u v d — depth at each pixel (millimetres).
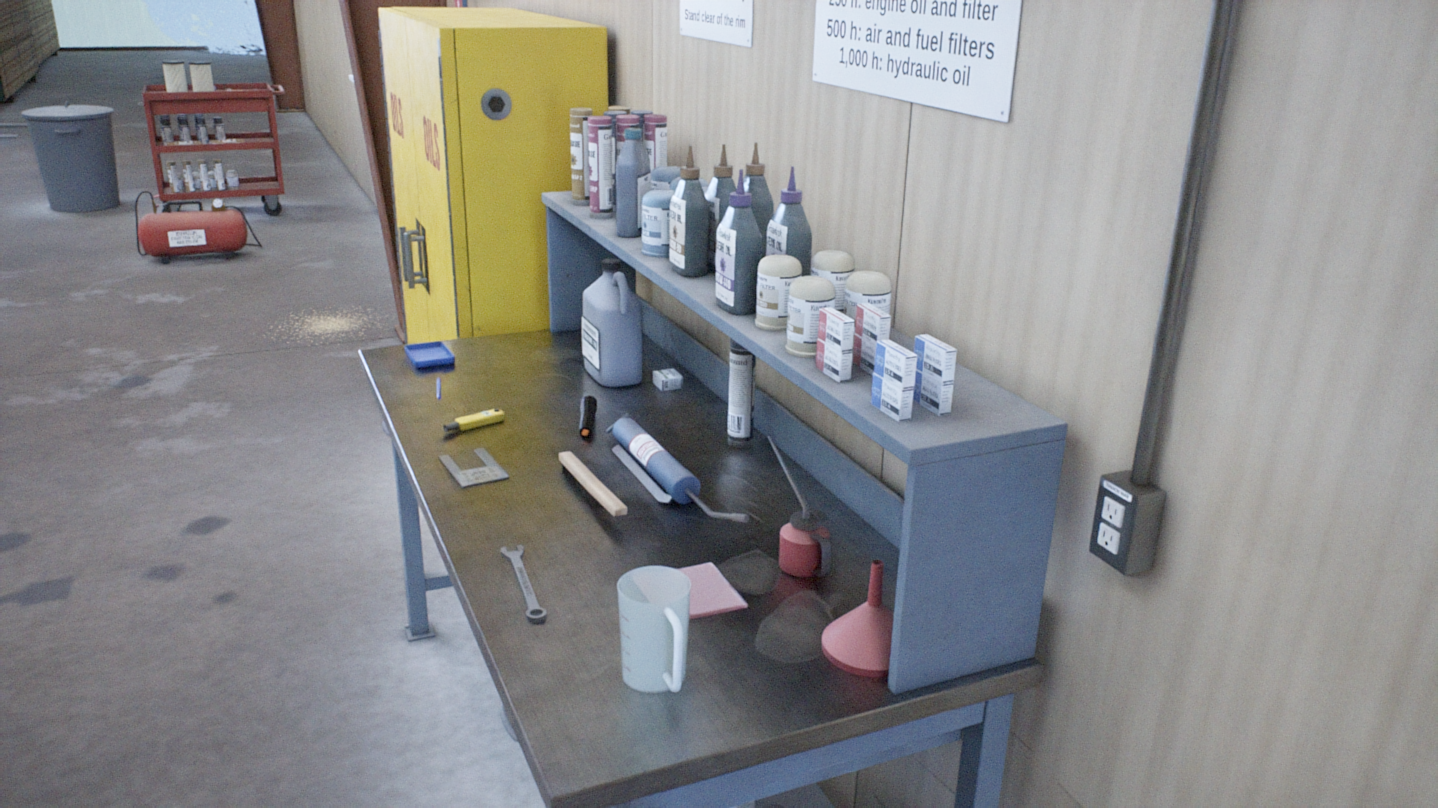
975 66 1691
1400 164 1108
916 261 1912
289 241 7538
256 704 2926
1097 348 1535
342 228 7922
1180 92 1347
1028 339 1667
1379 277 1144
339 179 9599
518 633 1731
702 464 2322
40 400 4831
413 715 2898
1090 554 1603
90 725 2833
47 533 3747
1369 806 1236
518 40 3023
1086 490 1593
